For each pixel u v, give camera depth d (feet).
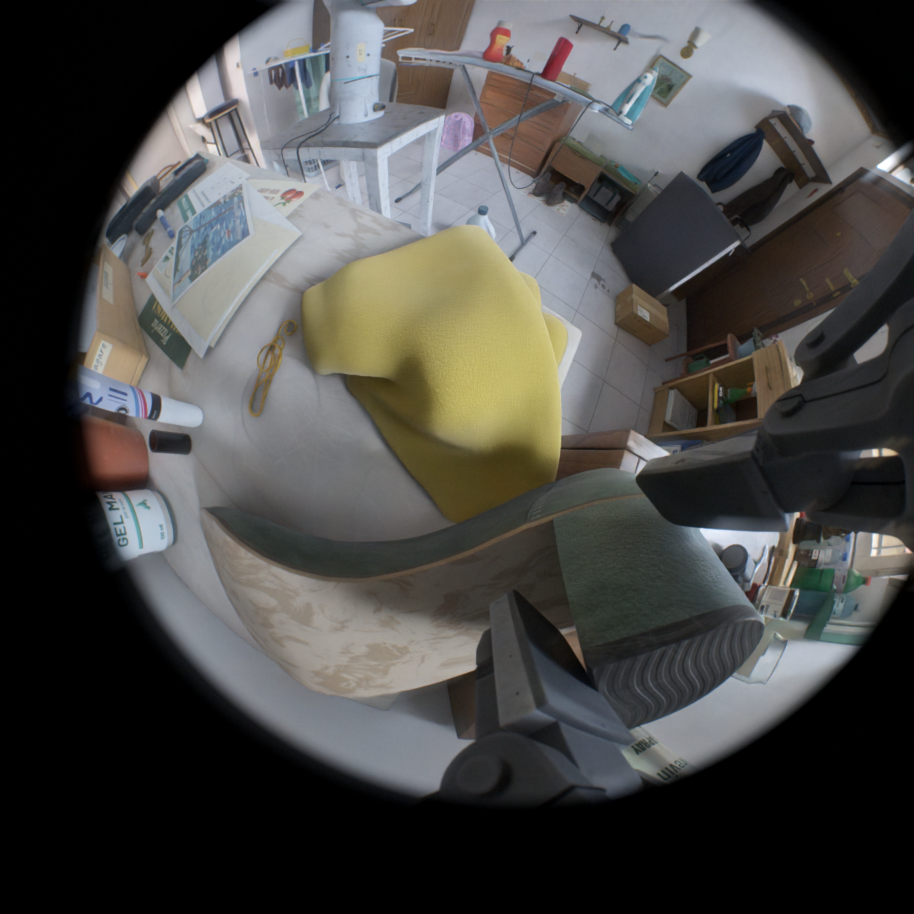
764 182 2.718
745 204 3.470
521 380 0.334
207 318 0.225
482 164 4.905
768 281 3.219
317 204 0.420
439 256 0.390
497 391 0.316
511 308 0.348
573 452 0.617
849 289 1.231
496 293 0.353
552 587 0.195
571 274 4.453
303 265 0.373
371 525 0.301
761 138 1.894
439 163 4.392
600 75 2.710
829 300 1.667
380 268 0.348
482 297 0.342
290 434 0.290
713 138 2.818
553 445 0.361
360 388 0.348
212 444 0.200
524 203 4.784
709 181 3.800
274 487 0.247
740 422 2.196
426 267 0.376
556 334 0.492
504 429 0.355
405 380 0.310
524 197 4.881
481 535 0.228
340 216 0.438
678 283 3.942
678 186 3.127
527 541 0.209
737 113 1.833
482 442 0.356
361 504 0.307
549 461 0.359
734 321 3.993
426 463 0.358
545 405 0.356
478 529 0.246
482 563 0.190
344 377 0.359
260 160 2.135
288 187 0.391
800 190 2.142
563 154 4.507
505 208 4.487
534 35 2.003
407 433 0.356
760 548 0.590
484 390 0.304
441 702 0.200
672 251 3.838
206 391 0.216
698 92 1.975
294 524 0.242
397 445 0.350
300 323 0.346
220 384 0.238
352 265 0.331
